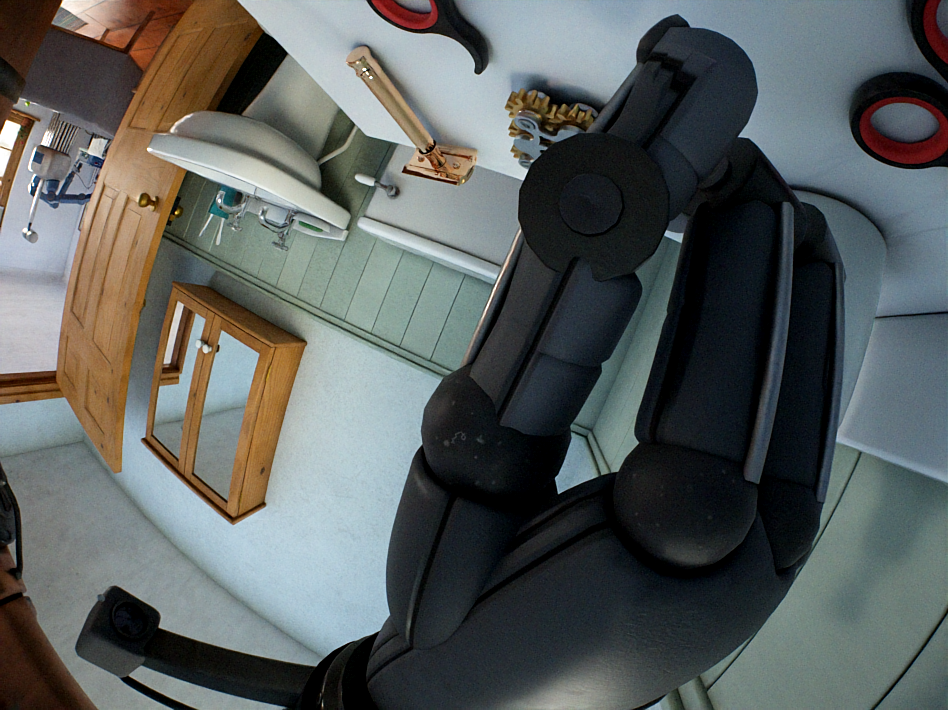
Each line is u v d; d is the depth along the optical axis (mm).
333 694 52
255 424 911
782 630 141
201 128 605
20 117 1551
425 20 92
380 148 994
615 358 919
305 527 1040
